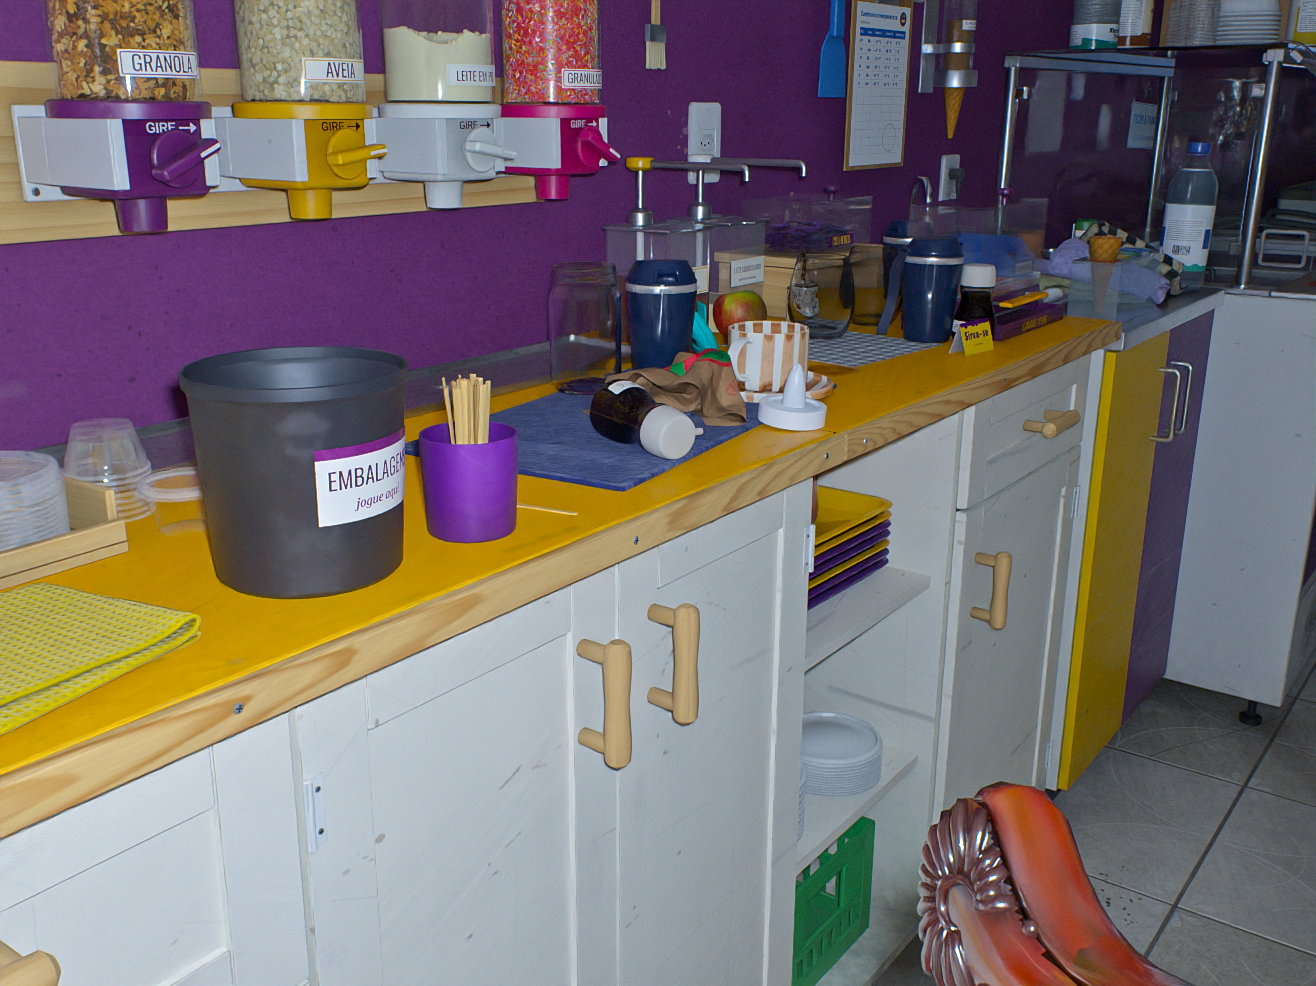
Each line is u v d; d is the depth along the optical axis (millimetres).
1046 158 3087
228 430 777
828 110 2213
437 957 933
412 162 1311
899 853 1787
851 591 1598
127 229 1074
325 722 795
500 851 971
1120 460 2060
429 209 1480
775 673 1279
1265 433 2412
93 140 1020
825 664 1787
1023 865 369
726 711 1216
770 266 1898
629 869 1114
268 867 778
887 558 1651
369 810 840
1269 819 2256
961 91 2446
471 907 955
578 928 1066
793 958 1592
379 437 809
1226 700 2706
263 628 769
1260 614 2494
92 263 1183
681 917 1216
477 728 923
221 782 738
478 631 896
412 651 798
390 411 815
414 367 1532
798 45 2097
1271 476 2424
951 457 1599
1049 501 1892
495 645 914
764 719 1282
